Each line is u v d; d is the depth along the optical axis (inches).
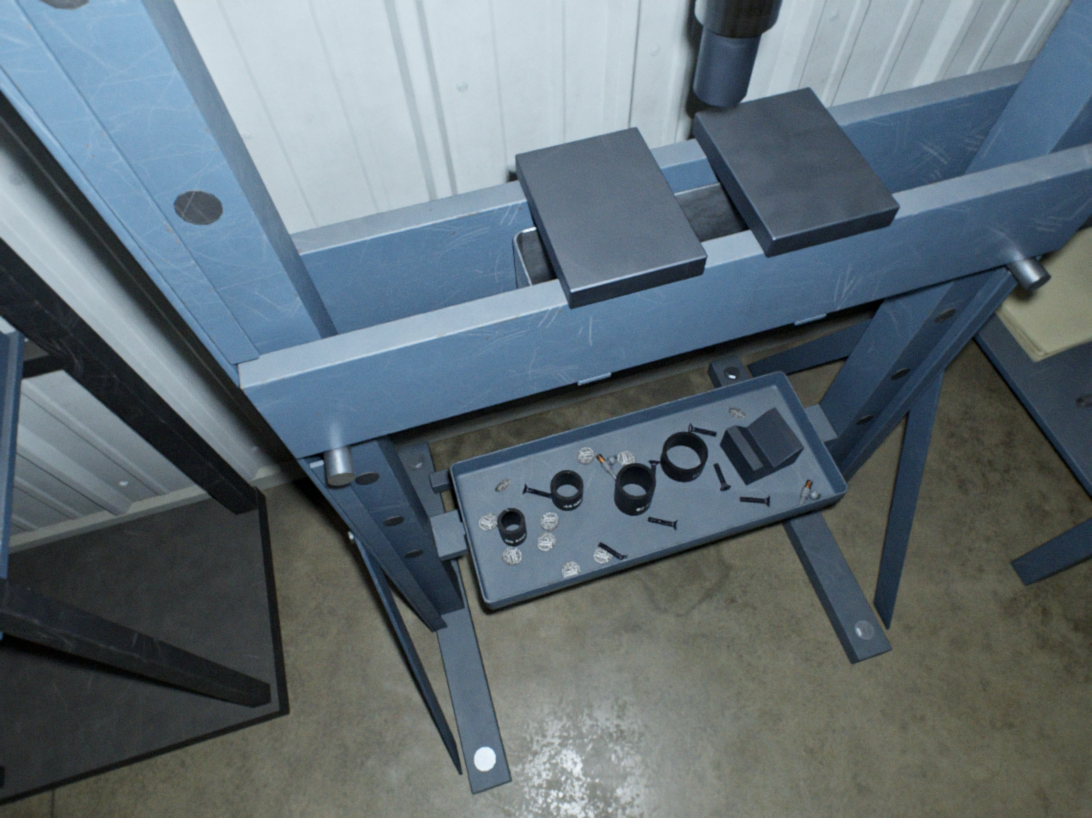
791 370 48.37
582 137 34.63
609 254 19.07
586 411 55.41
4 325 33.82
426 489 50.78
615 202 20.01
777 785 42.52
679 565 49.24
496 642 46.97
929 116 23.42
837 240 20.60
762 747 43.54
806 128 21.33
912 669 45.55
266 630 45.76
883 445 53.39
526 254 22.84
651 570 49.11
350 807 42.46
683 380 56.60
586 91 32.45
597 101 33.09
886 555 42.93
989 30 36.65
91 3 11.13
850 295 23.61
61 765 42.16
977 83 23.35
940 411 54.70
